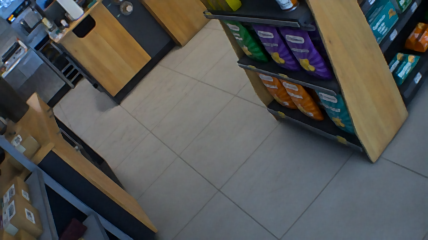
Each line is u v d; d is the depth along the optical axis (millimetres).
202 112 3065
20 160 1754
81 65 3924
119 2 3926
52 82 5742
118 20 3991
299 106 2019
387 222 1535
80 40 3868
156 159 3009
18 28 5182
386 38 1668
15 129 2529
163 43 4281
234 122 2719
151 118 3528
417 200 1506
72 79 5800
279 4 1468
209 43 3871
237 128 2652
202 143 2782
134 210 2238
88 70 3987
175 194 2572
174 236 2299
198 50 3916
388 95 1696
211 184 2424
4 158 2223
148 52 4231
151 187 2794
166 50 4376
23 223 1274
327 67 1583
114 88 4164
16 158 1743
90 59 3966
